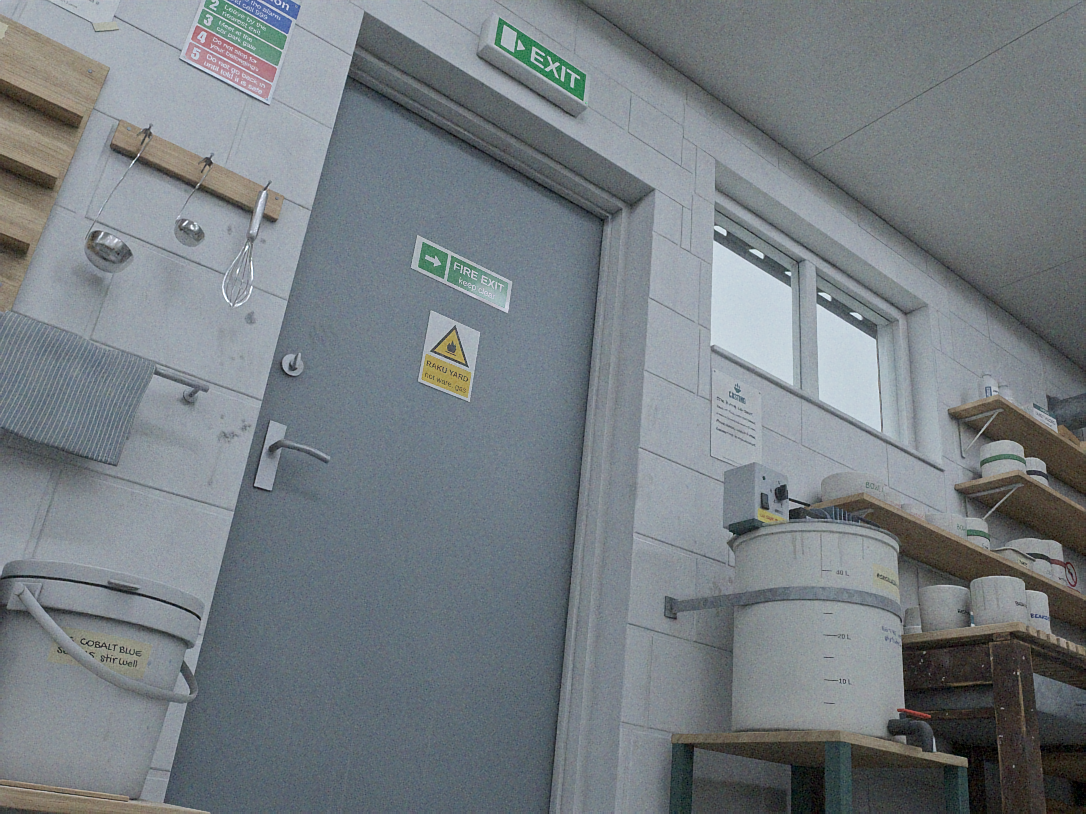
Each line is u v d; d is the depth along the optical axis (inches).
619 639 85.40
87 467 60.51
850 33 107.83
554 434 96.02
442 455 86.82
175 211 69.41
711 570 93.94
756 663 79.52
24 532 57.09
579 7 107.51
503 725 82.55
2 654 45.42
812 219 125.70
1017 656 79.81
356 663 75.80
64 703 44.35
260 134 75.92
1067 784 125.84
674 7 107.33
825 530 80.91
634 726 82.40
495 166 101.85
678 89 114.93
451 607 82.77
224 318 69.46
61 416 57.44
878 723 74.77
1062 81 110.40
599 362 101.36
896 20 105.35
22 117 63.53
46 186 63.26
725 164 116.50
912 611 108.19
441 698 79.59
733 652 84.61
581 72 100.50
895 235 139.43
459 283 93.89
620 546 89.83
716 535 95.91
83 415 58.39
